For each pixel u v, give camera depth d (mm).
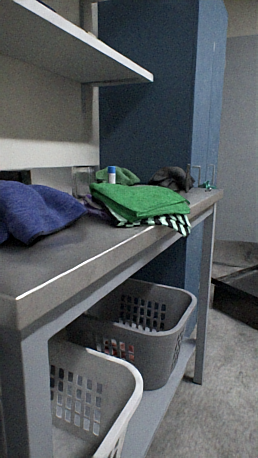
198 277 1683
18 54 940
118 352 1071
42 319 343
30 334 328
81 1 1239
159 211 591
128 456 848
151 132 1351
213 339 1733
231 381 1412
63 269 349
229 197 2767
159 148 1349
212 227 1223
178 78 1256
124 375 817
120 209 576
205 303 1298
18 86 1008
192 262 1517
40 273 336
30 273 336
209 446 1094
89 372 870
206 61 1354
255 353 1616
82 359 879
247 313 1876
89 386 1101
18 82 1006
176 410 1246
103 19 1347
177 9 1207
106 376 846
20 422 344
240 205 2748
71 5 1198
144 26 1276
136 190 646
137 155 1401
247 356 1591
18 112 1019
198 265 1651
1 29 751
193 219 940
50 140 1172
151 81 1253
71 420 905
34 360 338
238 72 2542
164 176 1163
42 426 364
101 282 465
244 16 2759
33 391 342
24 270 344
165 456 1055
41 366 350
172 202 645
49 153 1174
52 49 889
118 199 580
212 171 1722
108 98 1409
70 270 349
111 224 578
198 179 1334
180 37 1223
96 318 1052
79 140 1337
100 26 1359
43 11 682
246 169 2670
